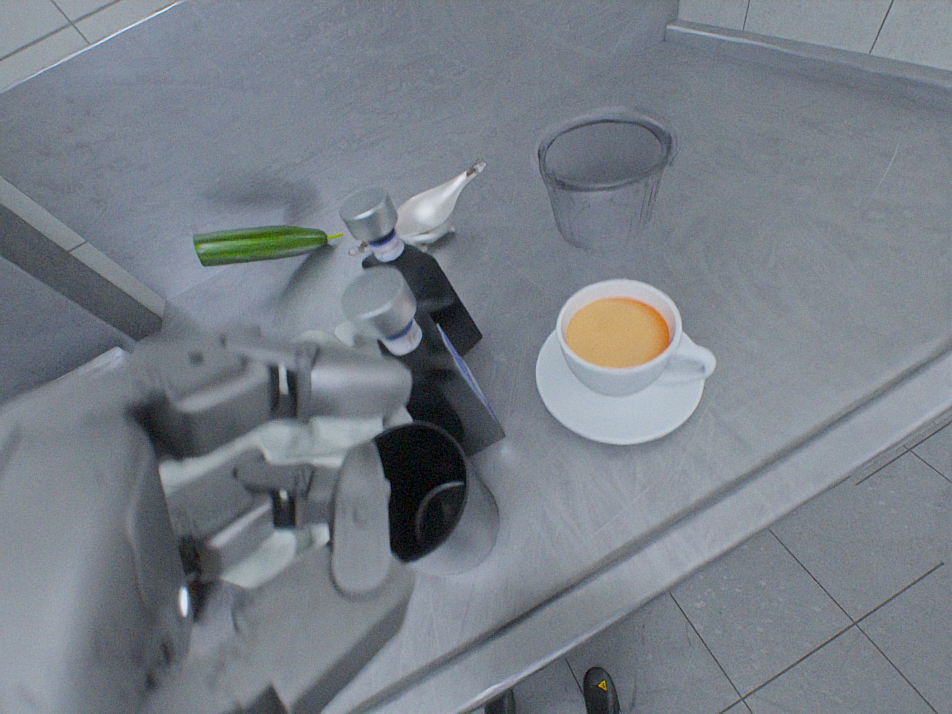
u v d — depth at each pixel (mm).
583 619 233
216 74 486
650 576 236
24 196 512
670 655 872
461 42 576
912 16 442
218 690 70
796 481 244
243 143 547
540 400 353
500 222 521
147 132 495
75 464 69
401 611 98
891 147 413
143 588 72
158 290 631
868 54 478
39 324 533
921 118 425
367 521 107
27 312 517
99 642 58
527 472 319
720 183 451
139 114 481
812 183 414
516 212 524
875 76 465
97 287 590
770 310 343
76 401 83
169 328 595
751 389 308
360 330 227
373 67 551
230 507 130
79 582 59
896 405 252
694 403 296
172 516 122
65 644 54
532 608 248
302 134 570
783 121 485
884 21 466
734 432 293
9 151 452
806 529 934
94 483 69
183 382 96
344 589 91
